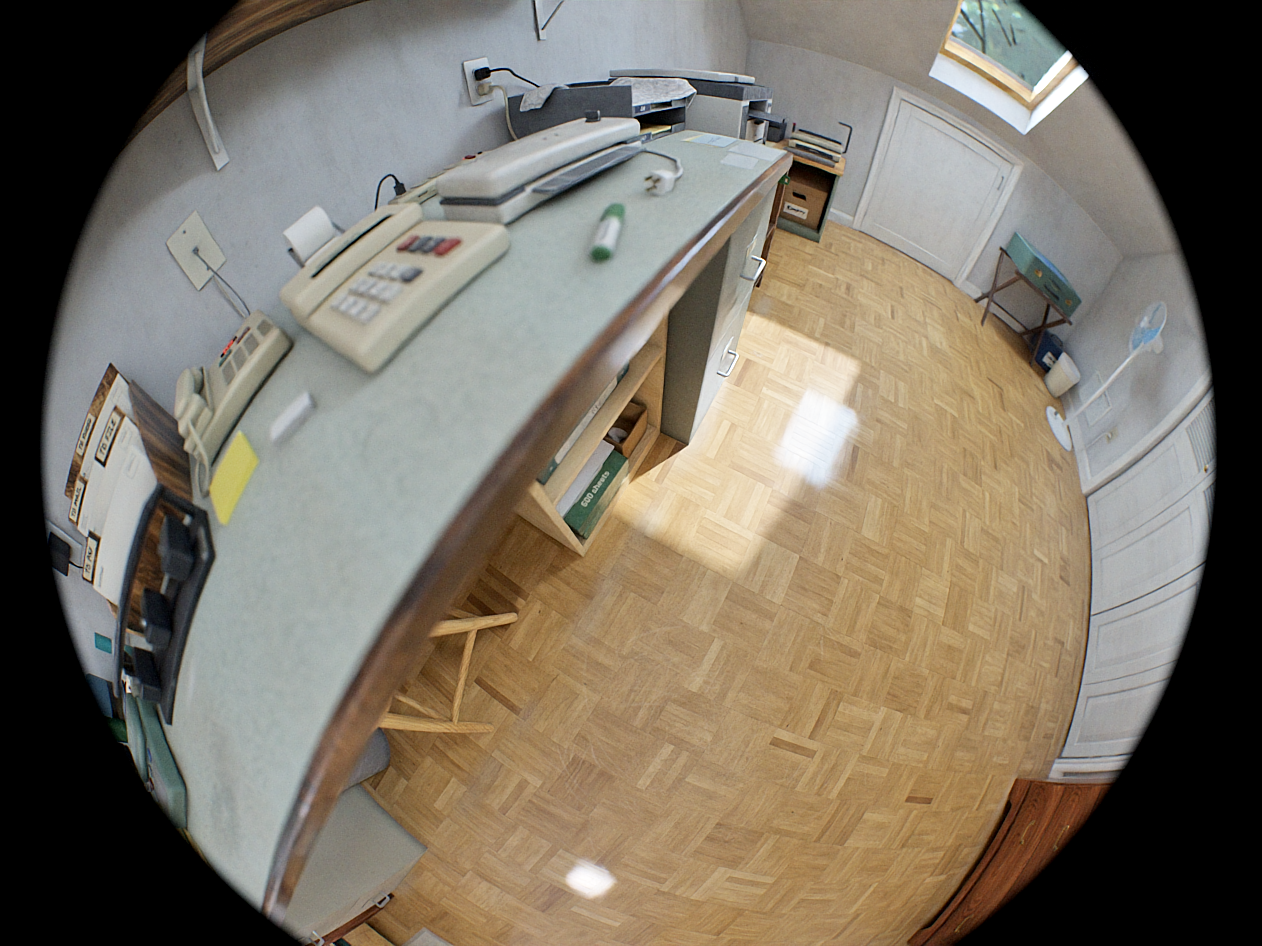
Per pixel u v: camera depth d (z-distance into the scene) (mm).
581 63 577
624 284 268
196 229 148
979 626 671
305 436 211
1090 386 805
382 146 372
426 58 298
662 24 637
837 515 921
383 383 230
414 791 543
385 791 522
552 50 485
